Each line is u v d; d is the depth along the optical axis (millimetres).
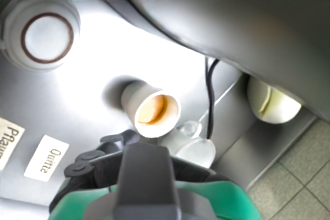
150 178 53
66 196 82
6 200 310
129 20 185
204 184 79
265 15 61
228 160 483
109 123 299
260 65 104
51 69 164
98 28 191
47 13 111
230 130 438
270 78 114
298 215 392
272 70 98
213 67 283
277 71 94
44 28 122
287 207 408
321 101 84
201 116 371
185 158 385
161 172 55
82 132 289
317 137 378
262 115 347
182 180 98
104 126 299
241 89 359
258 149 441
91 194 79
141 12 145
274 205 426
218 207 70
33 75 198
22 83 198
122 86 264
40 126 250
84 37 192
